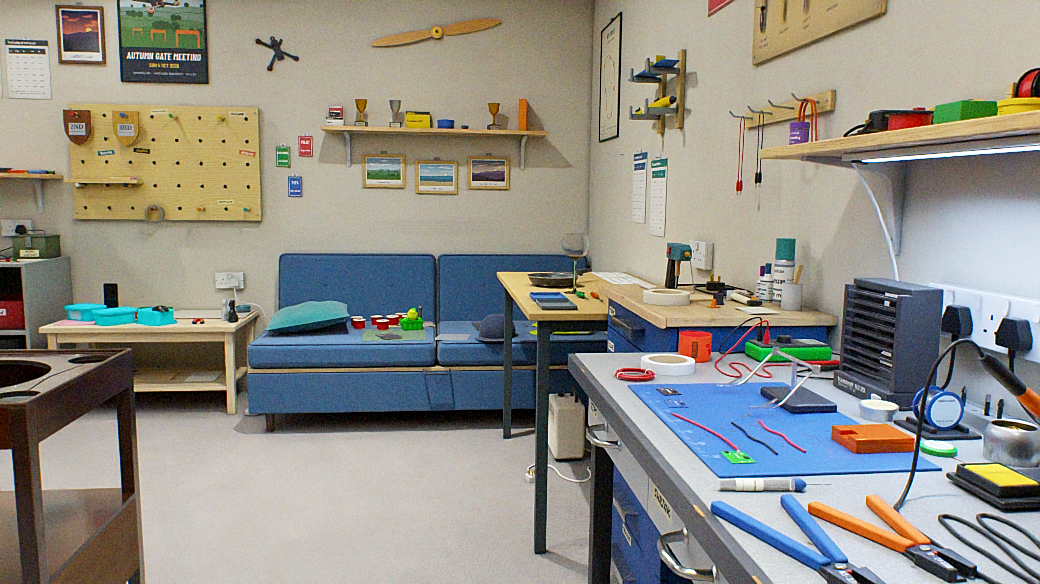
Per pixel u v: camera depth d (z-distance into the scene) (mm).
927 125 1067
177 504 2623
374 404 3427
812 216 1726
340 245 4140
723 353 1539
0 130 3857
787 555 672
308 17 3969
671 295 1741
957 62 1241
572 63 4165
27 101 3855
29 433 976
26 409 969
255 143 3981
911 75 1362
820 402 1118
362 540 2374
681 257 1961
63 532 1162
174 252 4039
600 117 3947
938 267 1290
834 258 1631
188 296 4077
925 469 885
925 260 1325
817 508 752
